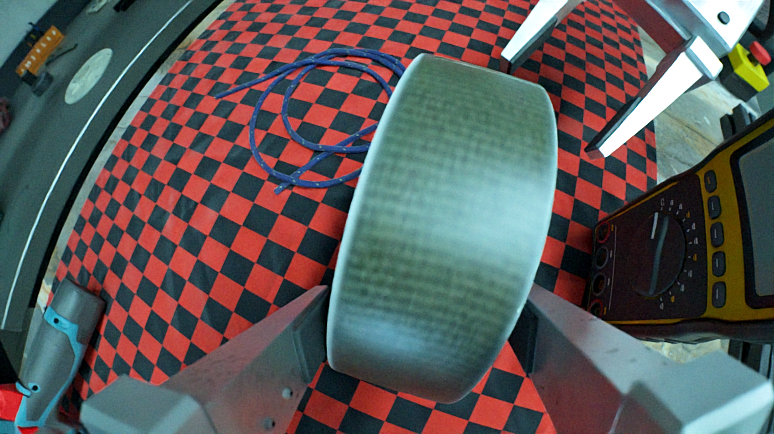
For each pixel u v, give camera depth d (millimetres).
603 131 101
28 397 101
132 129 251
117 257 206
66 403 161
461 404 167
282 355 60
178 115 250
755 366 118
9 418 83
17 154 294
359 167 220
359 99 239
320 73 252
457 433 161
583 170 213
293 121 236
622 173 211
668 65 82
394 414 167
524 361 63
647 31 96
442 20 271
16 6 287
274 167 223
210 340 184
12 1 270
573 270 190
